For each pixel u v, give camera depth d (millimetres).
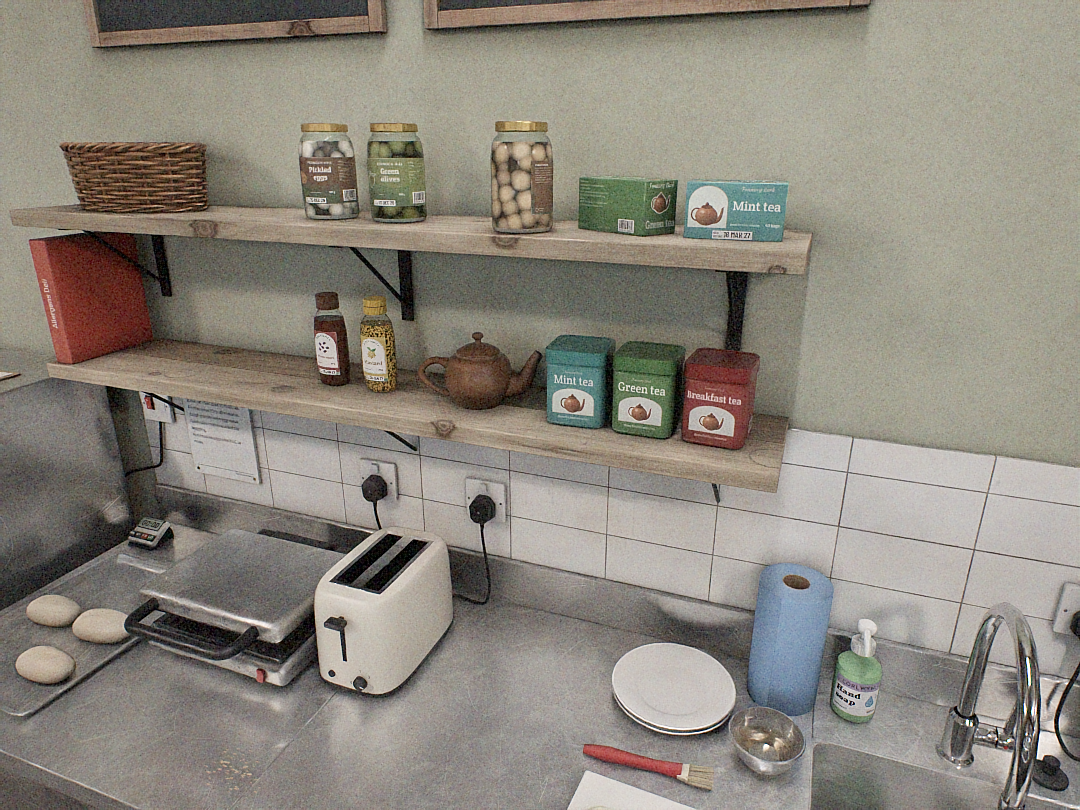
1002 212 987
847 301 1094
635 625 1399
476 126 1214
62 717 1197
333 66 1272
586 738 1159
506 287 1290
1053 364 1024
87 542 1687
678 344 1210
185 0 1323
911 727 1183
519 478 1400
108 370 1405
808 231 1065
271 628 1205
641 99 1107
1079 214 957
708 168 1104
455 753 1130
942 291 1044
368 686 1224
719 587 1320
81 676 1260
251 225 1158
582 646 1369
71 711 1210
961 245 1017
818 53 1004
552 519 1404
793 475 1202
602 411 1121
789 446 1188
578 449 1076
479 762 1113
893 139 1005
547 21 1100
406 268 1341
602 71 1114
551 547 1426
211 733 1166
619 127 1131
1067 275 984
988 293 1024
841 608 1248
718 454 1039
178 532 1760
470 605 1488
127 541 1720
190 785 1072
